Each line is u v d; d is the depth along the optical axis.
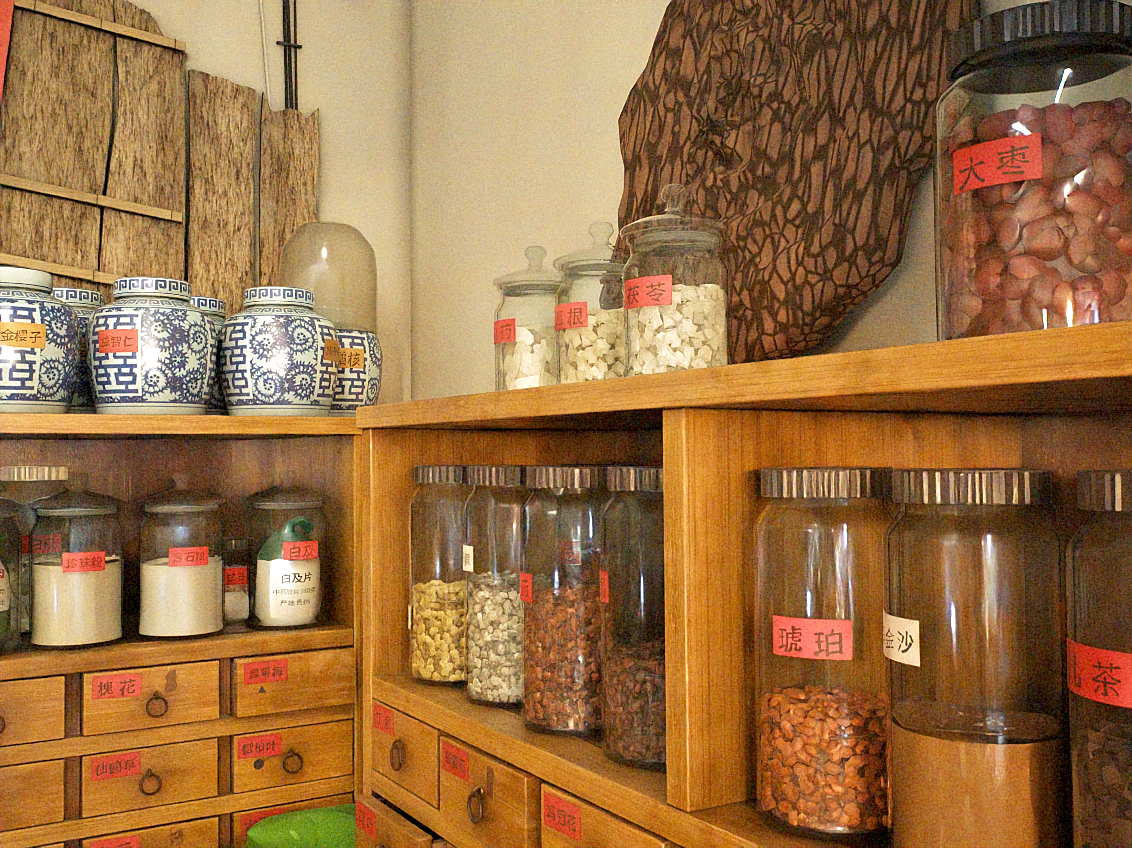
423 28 2.159
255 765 1.577
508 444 1.403
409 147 2.209
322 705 1.614
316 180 2.081
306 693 1.602
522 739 1.001
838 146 1.042
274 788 1.590
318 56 2.117
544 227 1.756
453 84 2.042
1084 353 0.524
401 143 2.200
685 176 1.204
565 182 1.703
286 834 1.376
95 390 1.553
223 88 2.006
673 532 0.808
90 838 1.461
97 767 1.469
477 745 1.067
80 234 1.840
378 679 1.281
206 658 1.546
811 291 1.049
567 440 1.448
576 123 1.677
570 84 1.693
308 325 1.648
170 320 1.543
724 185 1.126
